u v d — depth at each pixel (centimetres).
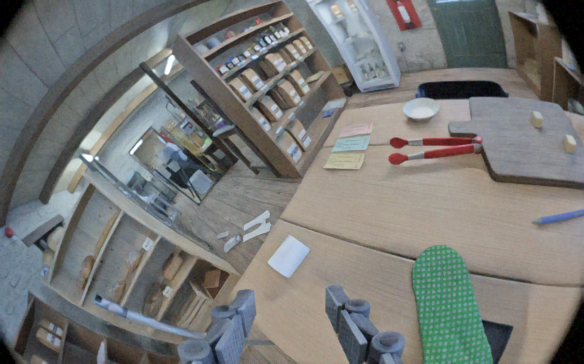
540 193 7.2
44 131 77.0
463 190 18.4
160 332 109.5
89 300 71.1
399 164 28.9
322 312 21.4
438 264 15.9
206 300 135.2
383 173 30.2
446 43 126.7
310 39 188.2
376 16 159.3
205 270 165.9
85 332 50.6
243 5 227.3
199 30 106.6
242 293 11.9
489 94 37.1
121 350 69.0
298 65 219.6
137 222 121.4
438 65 162.7
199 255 129.4
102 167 125.7
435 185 22.2
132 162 421.9
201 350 5.2
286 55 179.3
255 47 144.2
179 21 180.1
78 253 81.3
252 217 207.2
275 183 223.6
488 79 97.9
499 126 15.3
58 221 136.4
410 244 20.2
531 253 6.2
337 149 42.2
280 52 178.4
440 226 18.6
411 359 10.6
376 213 26.5
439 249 16.8
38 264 55.9
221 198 291.0
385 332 5.7
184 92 495.5
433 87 57.2
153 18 109.2
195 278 158.7
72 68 66.8
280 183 217.3
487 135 16.9
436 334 10.4
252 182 260.6
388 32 171.6
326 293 12.1
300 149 203.7
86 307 62.4
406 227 22.0
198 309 137.3
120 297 86.9
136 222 120.8
